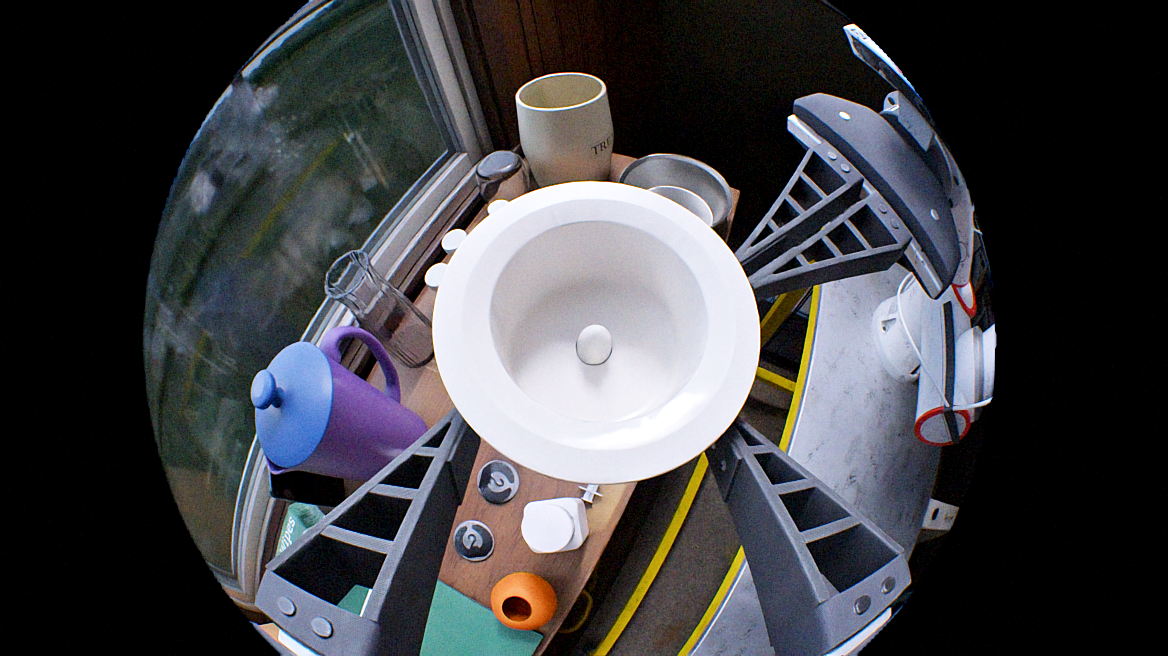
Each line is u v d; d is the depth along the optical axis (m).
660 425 0.075
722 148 1.570
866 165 0.105
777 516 0.056
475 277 0.087
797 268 0.115
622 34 0.875
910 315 0.347
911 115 0.070
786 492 0.062
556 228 0.095
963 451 0.881
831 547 0.050
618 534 1.138
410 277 0.580
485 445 0.479
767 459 0.076
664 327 0.113
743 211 1.493
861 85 0.774
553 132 0.514
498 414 0.075
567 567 0.401
